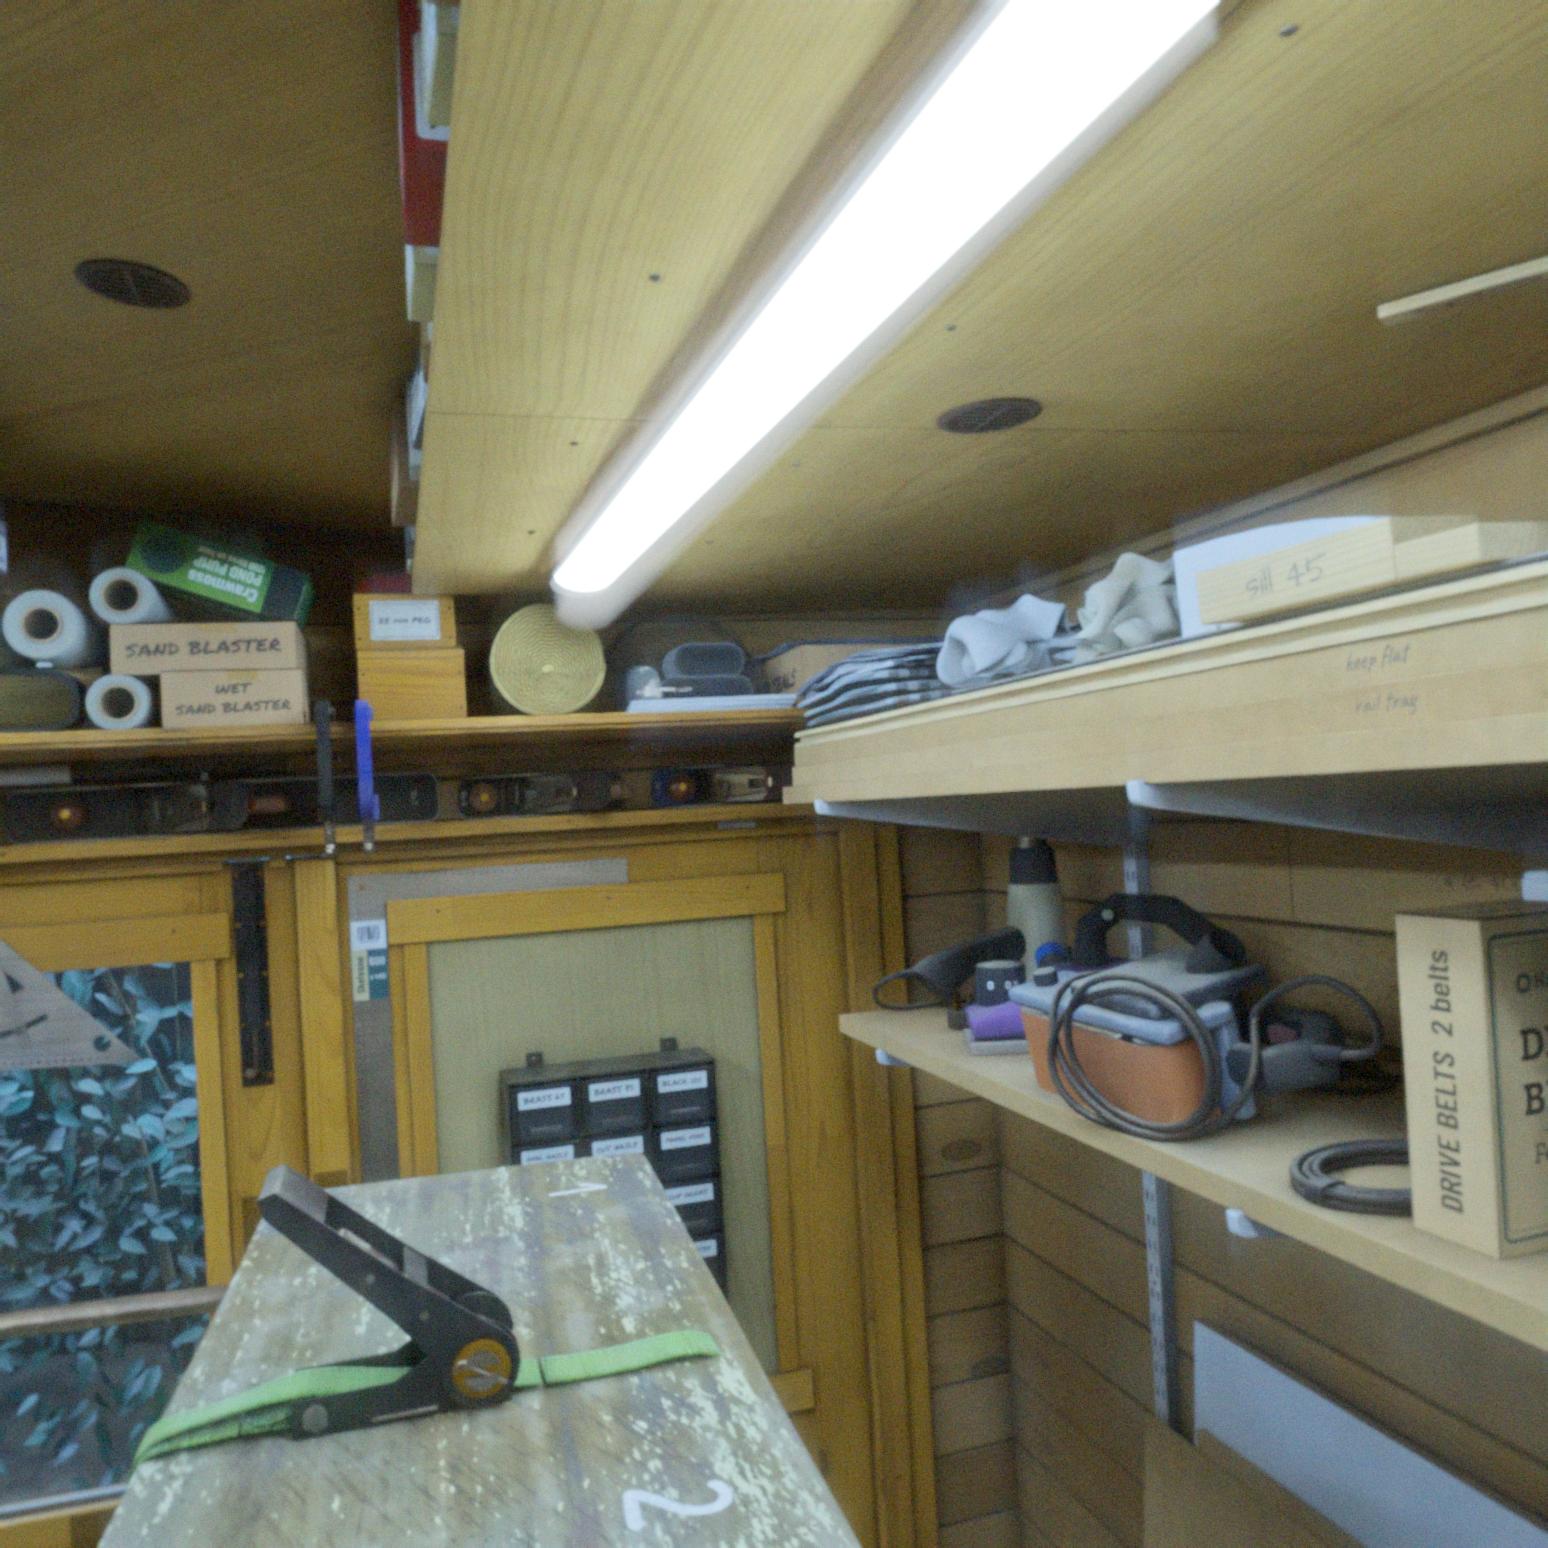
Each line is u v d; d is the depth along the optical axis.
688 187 0.559
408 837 1.645
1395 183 0.600
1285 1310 1.337
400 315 0.975
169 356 1.077
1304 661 0.690
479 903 1.725
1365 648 0.646
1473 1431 1.098
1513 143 0.567
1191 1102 0.938
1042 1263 1.856
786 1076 1.864
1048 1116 1.078
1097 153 0.548
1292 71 0.492
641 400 0.848
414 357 1.062
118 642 1.385
